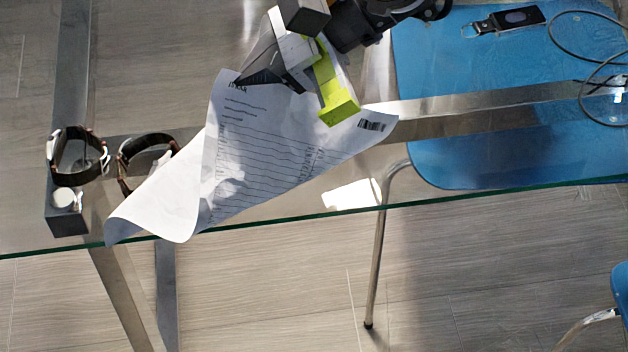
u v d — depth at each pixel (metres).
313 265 1.632
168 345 1.481
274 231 1.687
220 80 0.741
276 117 0.781
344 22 0.691
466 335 1.524
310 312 1.566
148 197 0.760
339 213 0.807
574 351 1.497
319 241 1.667
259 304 1.580
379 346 1.516
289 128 0.788
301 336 1.534
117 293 1.074
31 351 1.534
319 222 1.697
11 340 1.549
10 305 1.597
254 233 1.685
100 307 1.588
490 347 1.507
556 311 1.549
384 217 1.328
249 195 0.774
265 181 0.784
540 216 1.688
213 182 0.744
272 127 0.781
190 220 0.767
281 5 0.633
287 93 0.780
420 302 1.571
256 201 0.783
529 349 1.502
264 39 0.733
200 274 1.627
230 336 1.539
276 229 1.690
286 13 0.625
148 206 0.754
